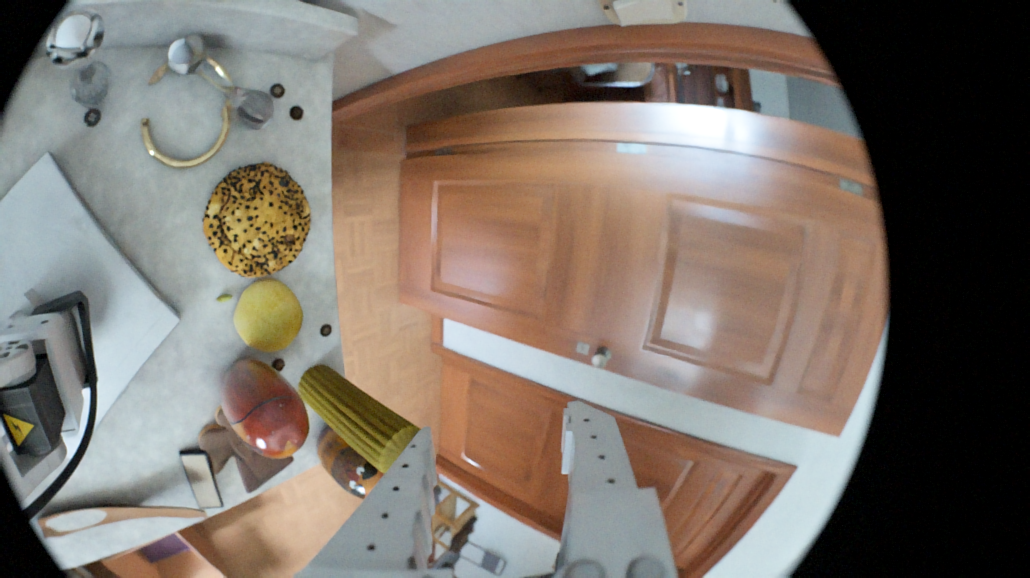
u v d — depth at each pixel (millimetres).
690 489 1026
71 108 107
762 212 547
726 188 608
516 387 1671
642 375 877
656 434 1072
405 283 1575
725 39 130
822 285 428
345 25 191
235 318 246
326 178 291
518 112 1039
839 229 364
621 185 830
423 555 63
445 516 2032
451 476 2090
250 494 281
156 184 178
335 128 1163
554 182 980
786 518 575
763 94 1630
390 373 1707
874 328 284
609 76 1897
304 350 313
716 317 692
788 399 518
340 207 1274
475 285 1294
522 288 1149
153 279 191
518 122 1051
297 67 235
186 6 109
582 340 1014
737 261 626
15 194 83
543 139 995
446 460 2208
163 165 178
